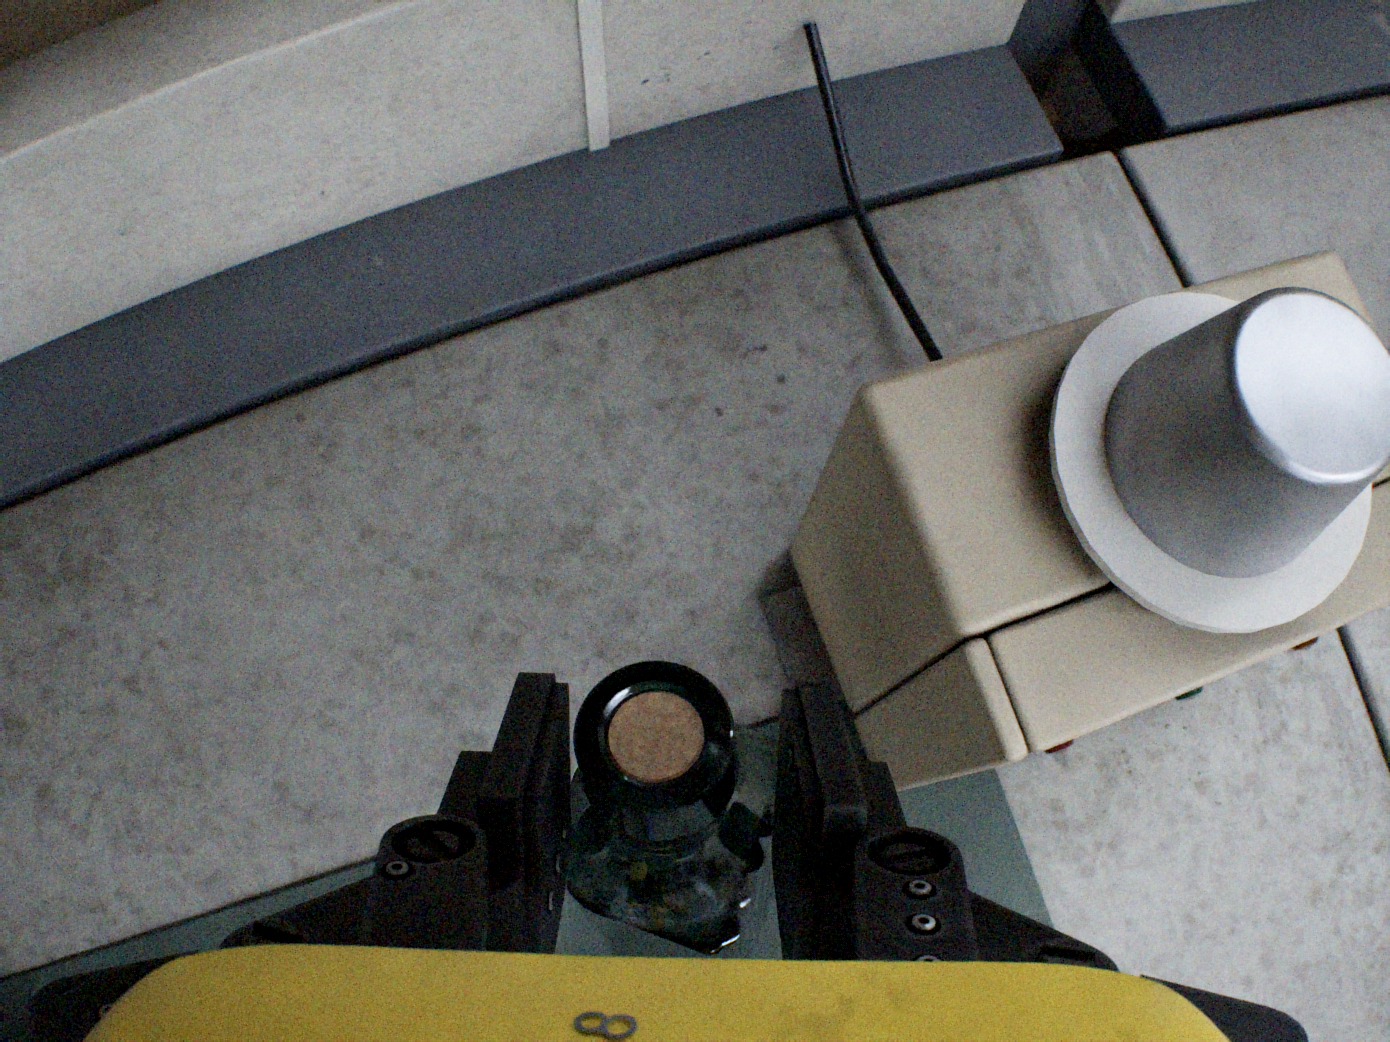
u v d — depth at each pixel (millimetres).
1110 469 247
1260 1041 110
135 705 391
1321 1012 386
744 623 404
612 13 356
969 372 264
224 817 385
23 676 391
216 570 400
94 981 112
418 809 388
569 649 400
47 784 384
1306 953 390
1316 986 388
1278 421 204
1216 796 399
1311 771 402
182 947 373
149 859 381
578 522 408
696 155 431
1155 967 387
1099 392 251
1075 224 438
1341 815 399
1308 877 395
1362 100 460
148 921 377
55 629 394
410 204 423
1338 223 445
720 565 407
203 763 388
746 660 402
